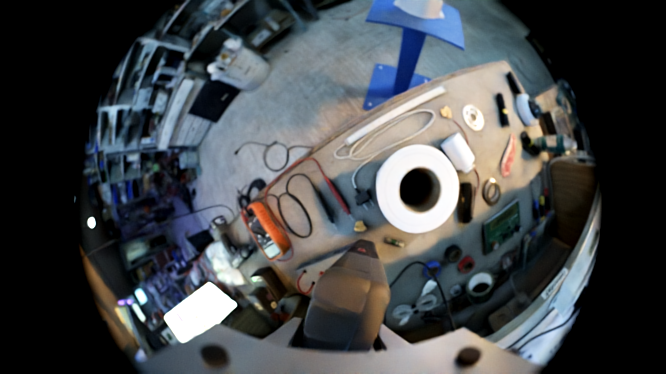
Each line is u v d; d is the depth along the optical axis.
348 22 0.735
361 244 0.161
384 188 0.243
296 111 1.115
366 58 0.855
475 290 0.333
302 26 0.758
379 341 0.053
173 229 2.694
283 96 1.103
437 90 0.240
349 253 0.097
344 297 0.051
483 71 0.172
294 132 1.167
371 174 0.344
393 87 0.795
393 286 0.401
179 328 0.229
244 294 0.637
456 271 0.341
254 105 1.188
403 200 0.331
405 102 0.280
